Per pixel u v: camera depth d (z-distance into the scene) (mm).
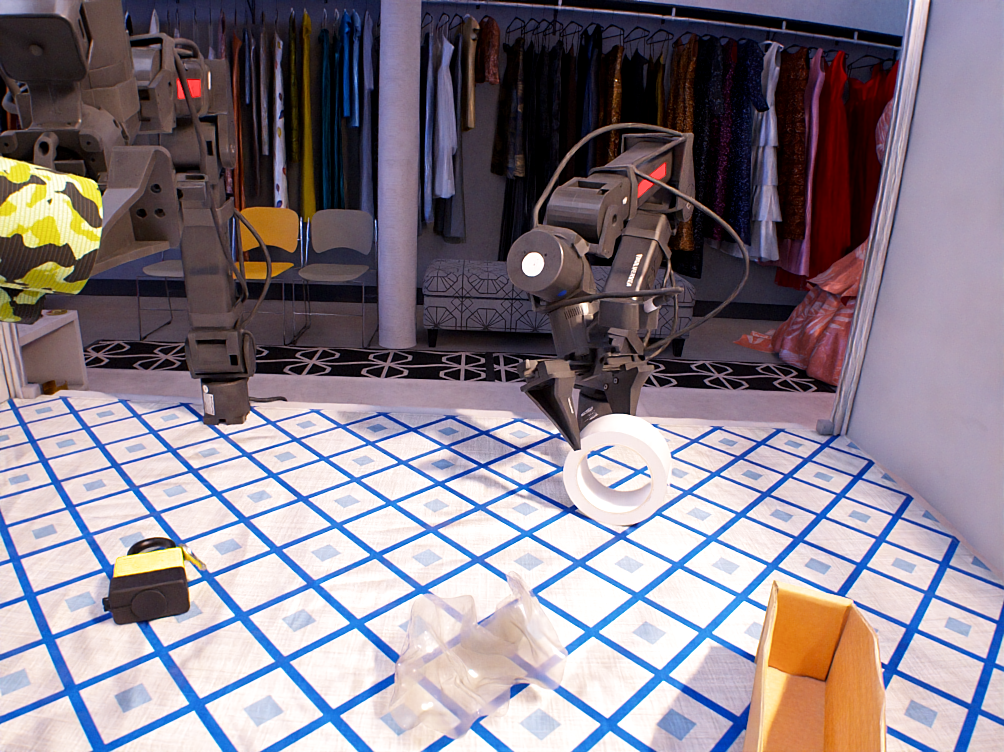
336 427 883
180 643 489
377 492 729
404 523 674
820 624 470
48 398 912
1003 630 541
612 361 727
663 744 430
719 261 5899
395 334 4142
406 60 3611
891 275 847
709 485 785
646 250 869
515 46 4875
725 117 4997
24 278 261
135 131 424
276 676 467
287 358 3870
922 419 785
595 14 5146
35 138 333
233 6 4977
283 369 3690
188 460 769
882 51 5317
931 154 763
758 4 5160
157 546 589
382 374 3699
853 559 646
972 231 701
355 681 469
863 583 608
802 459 864
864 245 3963
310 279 3975
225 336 803
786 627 482
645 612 561
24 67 319
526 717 448
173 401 939
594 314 688
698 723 447
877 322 878
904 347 817
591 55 4870
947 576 620
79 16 319
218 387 846
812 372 4000
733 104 5115
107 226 310
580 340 683
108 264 318
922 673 493
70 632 485
